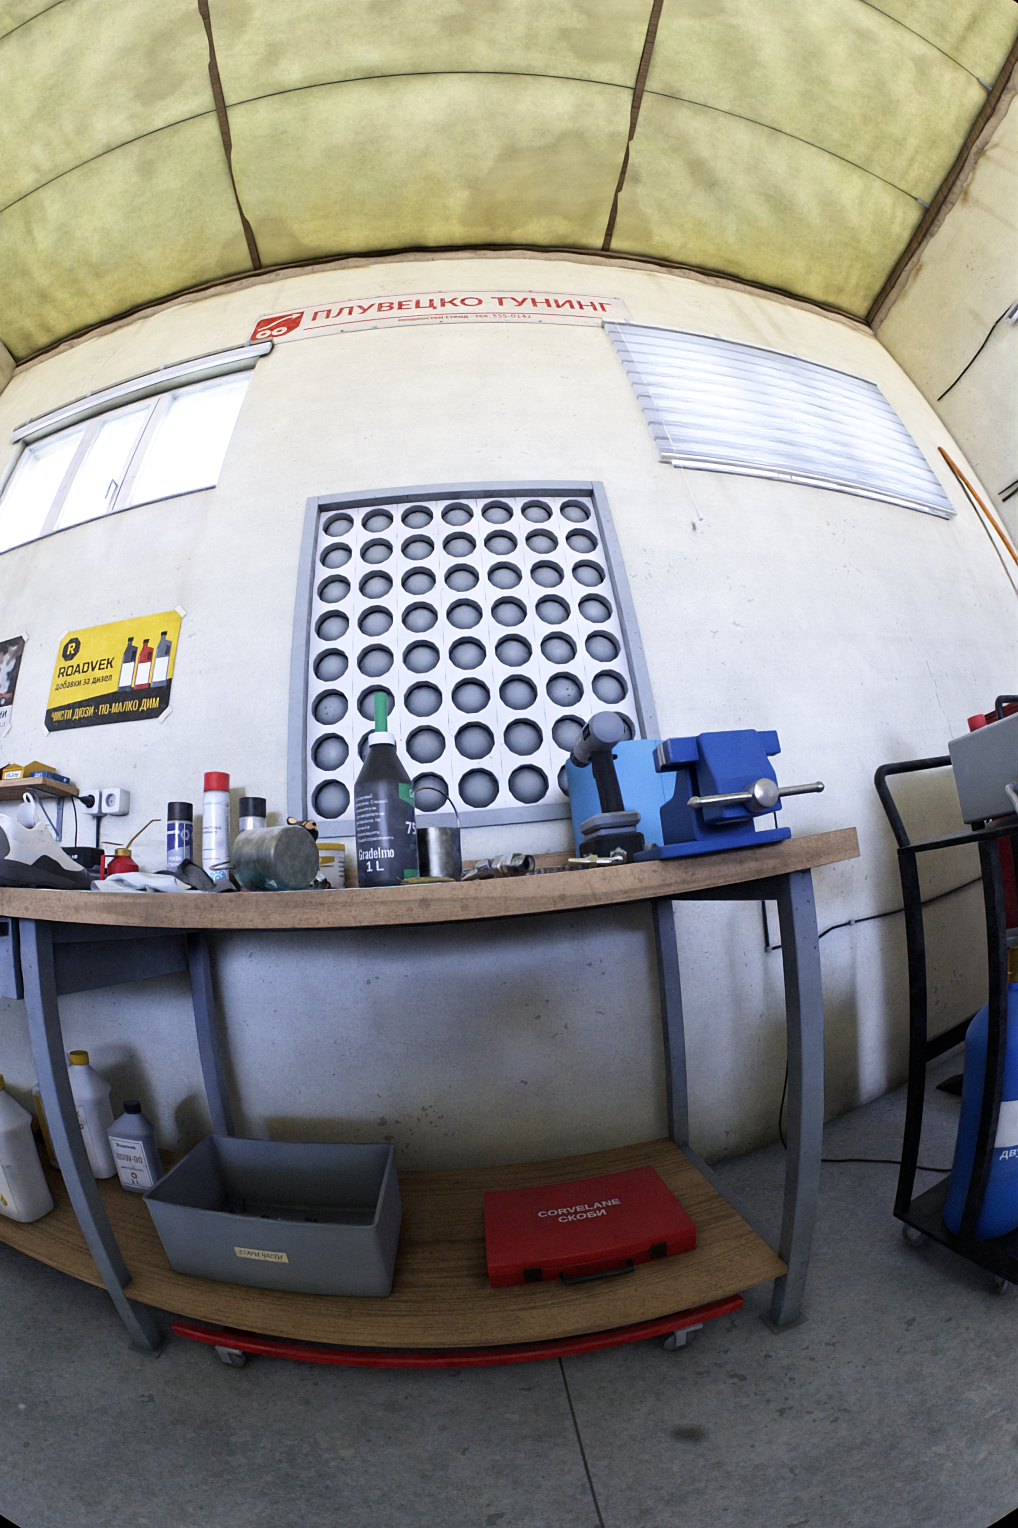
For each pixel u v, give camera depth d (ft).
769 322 6.741
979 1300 0.775
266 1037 3.526
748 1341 1.305
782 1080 3.634
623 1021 3.746
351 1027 3.611
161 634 4.338
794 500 5.308
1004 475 5.570
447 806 4.211
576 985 3.807
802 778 4.365
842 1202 2.271
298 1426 0.834
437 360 5.575
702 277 6.940
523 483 4.969
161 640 4.322
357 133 3.793
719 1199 2.271
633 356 5.684
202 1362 1.113
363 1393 1.168
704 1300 1.426
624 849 2.255
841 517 5.328
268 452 5.010
